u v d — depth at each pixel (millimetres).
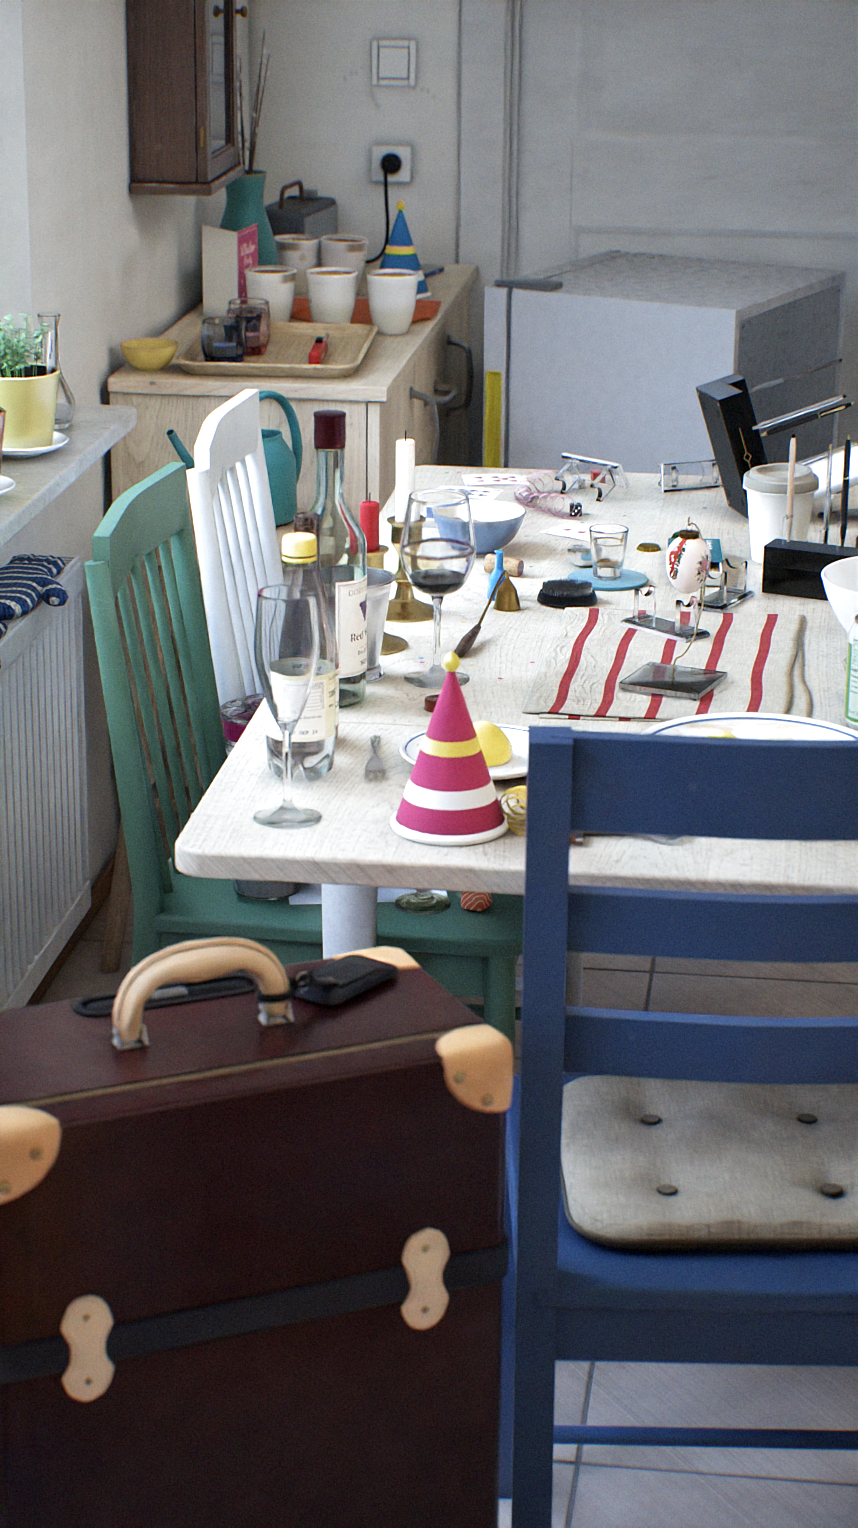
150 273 4720
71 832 3979
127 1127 2098
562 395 4881
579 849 2640
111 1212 2113
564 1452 3068
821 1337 2478
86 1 4221
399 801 2760
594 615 3371
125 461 4448
